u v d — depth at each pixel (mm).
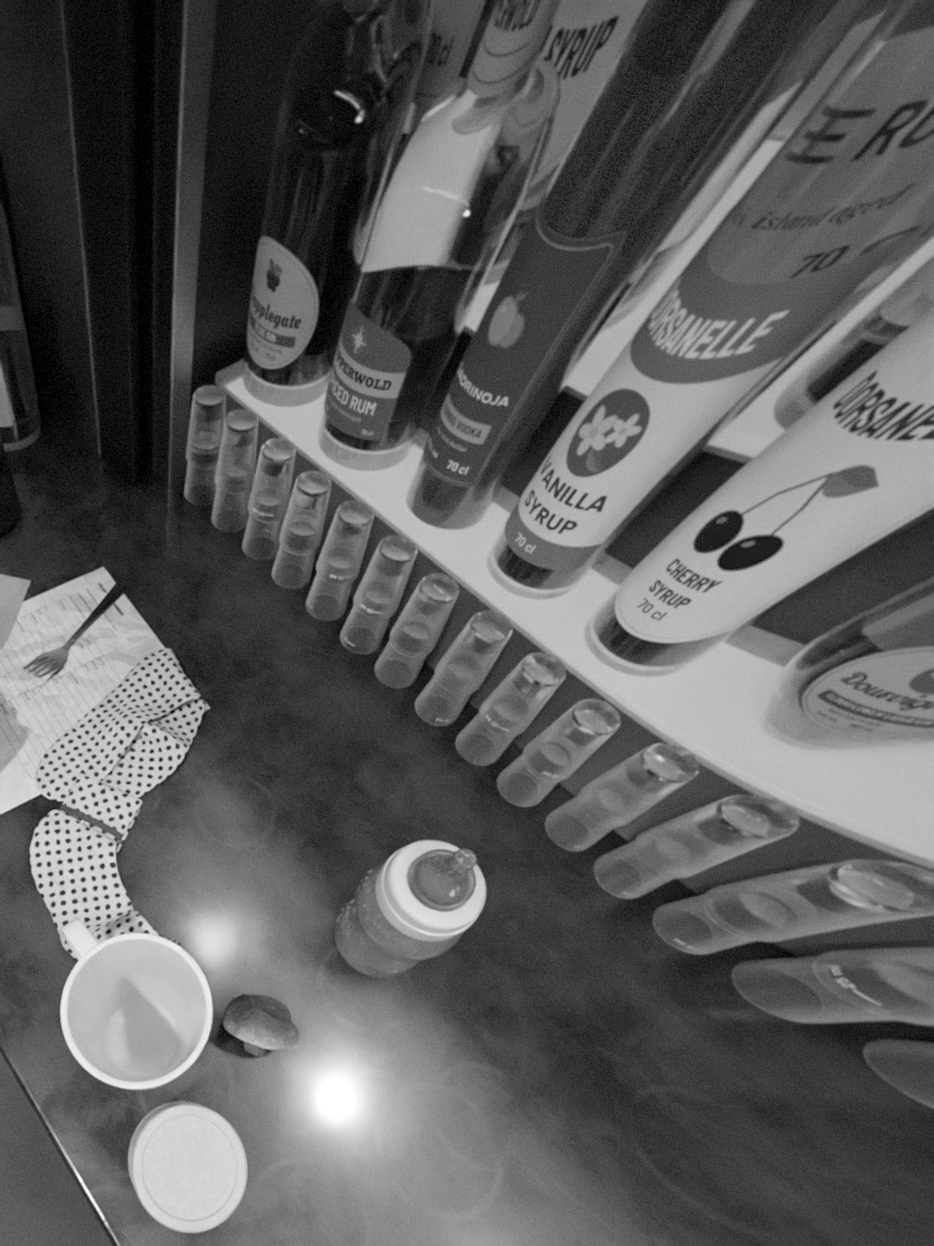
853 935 476
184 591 671
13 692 623
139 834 558
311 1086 472
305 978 504
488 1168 448
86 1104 470
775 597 426
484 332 456
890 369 372
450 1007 493
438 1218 436
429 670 622
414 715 602
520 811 559
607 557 539
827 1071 477
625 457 426
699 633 447
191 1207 357
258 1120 463
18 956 516
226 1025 457
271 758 586
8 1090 1433
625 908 522
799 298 379
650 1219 439
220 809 566
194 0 488
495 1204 439
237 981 504
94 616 654
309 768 581
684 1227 439
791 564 407
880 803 453
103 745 587
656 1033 483
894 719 406
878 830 446
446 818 558
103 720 599
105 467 752
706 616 437
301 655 633
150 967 429
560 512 461
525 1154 451
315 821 559
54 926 526
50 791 575
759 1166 453
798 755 469
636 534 519
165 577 679
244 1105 468
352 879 537
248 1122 463
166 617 657
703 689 494
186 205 537
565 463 447
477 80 450
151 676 614
